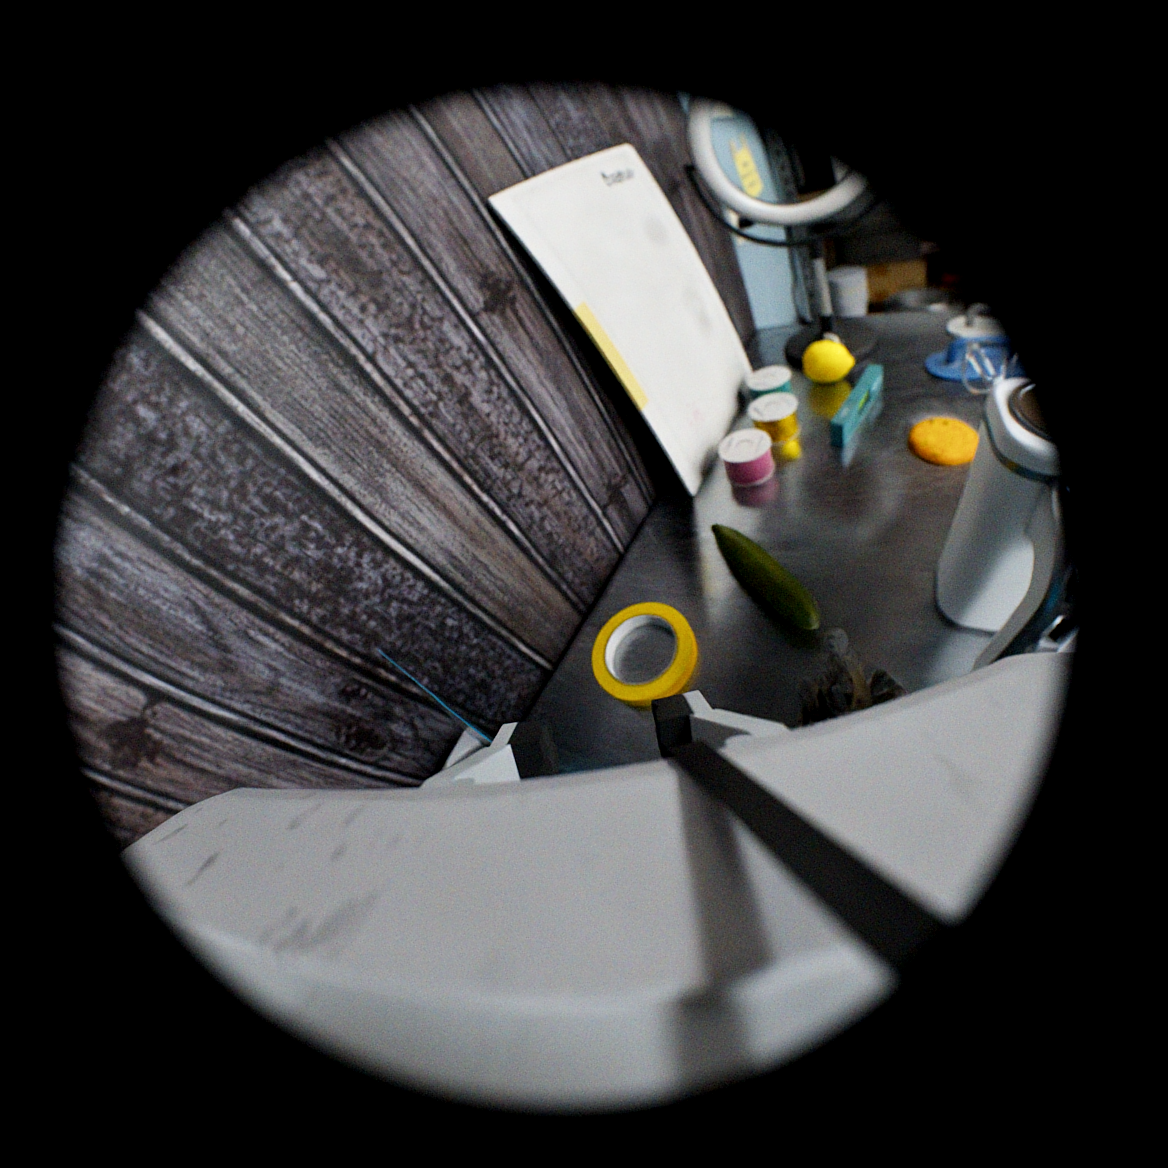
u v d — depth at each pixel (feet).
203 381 0.533
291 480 0.715
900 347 1.312
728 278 1.813
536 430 1.149
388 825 0.167
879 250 2.594
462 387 0.939
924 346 1.231
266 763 0.777
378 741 1.001
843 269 2.722
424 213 0.710
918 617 0.804
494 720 1.312
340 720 0.908
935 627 0.765
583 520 1.404
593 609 1.479
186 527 0.581
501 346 0.982
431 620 1.056
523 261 0.946
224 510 0.630
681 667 1.072
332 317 0.667
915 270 2.505
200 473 0.578
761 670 0.991
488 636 1.218
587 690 1.274
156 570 0.551
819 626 0.959
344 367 0.723
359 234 0.633
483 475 1.062
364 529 0.863
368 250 0.661
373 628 0.934
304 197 0.521
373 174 0.591
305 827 0.170
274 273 0.551
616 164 1.015
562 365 1.154
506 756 0.301
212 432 0.575
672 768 0.174
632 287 1.152
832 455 1.237
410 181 0.653
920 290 2.563
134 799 0.544
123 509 0.483
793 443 1.377
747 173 1.790
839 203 1.023
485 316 0.920
